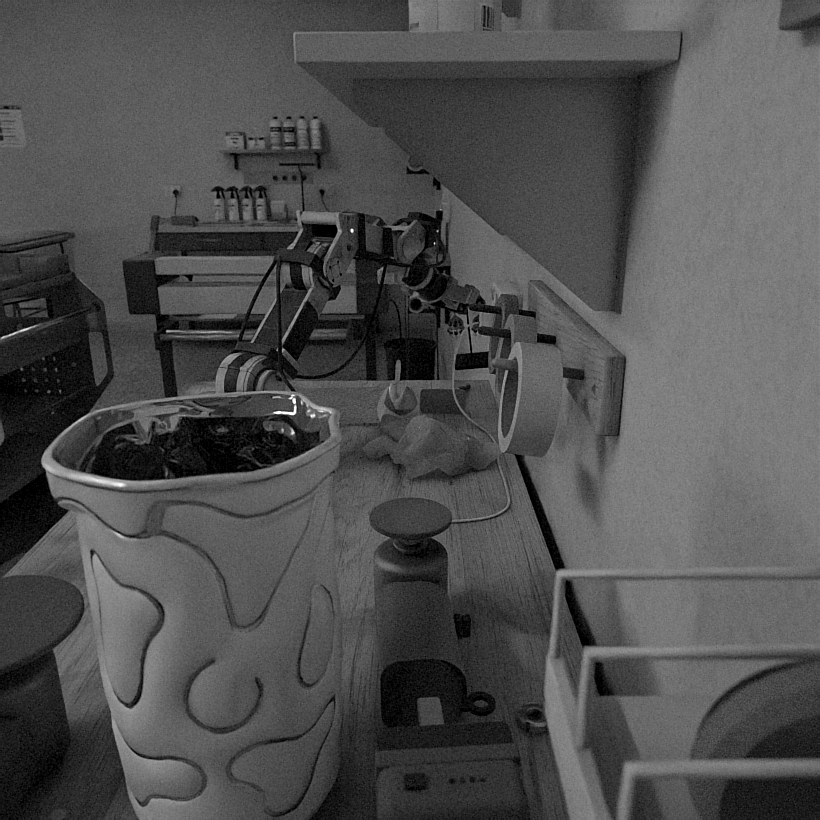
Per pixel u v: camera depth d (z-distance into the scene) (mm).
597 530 704
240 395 512
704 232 441
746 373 387
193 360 5256
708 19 433
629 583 600
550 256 615
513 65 497
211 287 2676
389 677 555
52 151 5707
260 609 409
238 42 5466
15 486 2308
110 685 446
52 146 5695
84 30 5436
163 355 2870
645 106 551
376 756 392
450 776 380
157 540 383
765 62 364
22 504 2755
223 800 439
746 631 388
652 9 533
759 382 372
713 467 430
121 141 5686
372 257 1117
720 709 222
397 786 374
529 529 895
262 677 422
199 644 401
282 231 5212
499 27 732
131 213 5860
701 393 447
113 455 472
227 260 2640
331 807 510
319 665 453
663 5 510
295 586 422
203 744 423
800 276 332
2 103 5594
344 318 5464
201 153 5717
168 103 5599
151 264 2640
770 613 362
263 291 2681
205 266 2646
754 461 378
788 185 342
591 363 649
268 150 5542
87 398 2734
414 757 391
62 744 540
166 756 433
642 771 194
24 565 820
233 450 518
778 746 211
